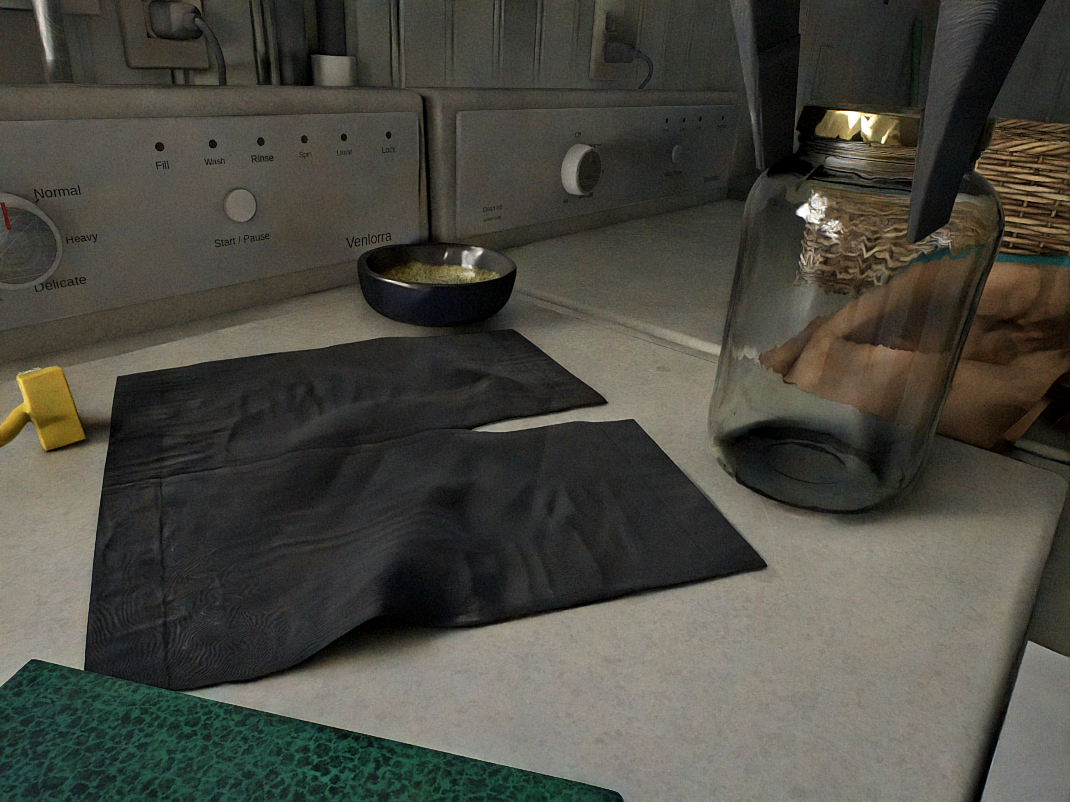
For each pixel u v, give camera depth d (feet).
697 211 3.730
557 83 3.315
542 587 0.916
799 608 0.923
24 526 0.974
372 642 0.826
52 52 1.736
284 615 0.839
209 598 0.860
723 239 3.178
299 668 0.785
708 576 0.961
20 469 1.095
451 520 1.012
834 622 0.904
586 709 0.760
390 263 1.882
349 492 1.082
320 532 0.989
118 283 1.734
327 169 2.073
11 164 1.497
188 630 0.813
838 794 0.689
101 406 1.289
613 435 1.296
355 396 1.372
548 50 3.200
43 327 1.650
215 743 0.525
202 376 1.409
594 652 0.833
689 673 0.814
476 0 2.803
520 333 1.751
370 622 0.854
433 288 1.603
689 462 1.240
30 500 1.027
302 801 0.488
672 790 0.682
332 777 0.506
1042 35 7.488
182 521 0.992
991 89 0.738
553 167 2.850
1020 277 1.648
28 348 1.638
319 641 0.788
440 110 2.374
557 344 1.700
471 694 0.768
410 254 1.909
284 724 0.544
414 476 1.129
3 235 1.463
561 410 1.376
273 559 0.929
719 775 0.700
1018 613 0.947
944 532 1.097
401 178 2.288
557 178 2.891
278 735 0.534
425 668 0.796
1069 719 0.772
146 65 1.978
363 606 0.809
